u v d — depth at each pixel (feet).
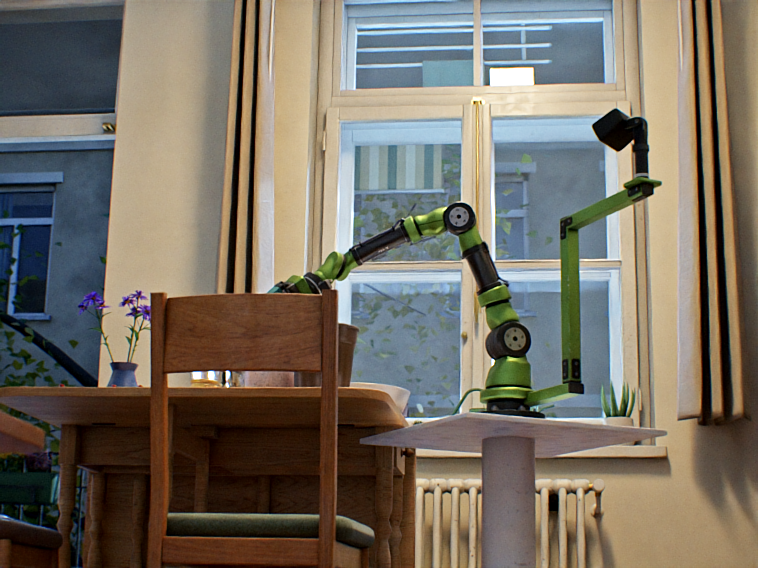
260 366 8.383
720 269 15.568
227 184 15.927
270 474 11.680
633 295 16.158
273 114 16.358
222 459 11.076
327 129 17.125
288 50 17.024
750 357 15.427
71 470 11.083
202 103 16.982
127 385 11.770
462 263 16.518
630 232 16.351
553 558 15.133
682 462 15.227
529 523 9.861
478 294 10.396
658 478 15.215
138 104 17.081
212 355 8.450
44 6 18.125
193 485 11.977
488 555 9.823
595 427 9.510
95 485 11.855
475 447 10.616
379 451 10.816
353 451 10.969
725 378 15.245
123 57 17.268
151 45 17.264
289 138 16.731
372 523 11.716
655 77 16.382
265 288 15.712
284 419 10.610
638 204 16.559
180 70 17.129
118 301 16.467
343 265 10.507
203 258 16.476
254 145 16.401
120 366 11.826
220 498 11.921
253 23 16.434
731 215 15.130
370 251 10.504
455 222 10.383
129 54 17.269
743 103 16.175
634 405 15.838
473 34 17.391
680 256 15.326
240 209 15.780
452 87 17.232
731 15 16.467
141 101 17.086
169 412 9.904
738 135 16.085
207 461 10.950
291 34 17.074
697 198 15.194
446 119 17.009
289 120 16.789
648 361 16.077
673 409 15.385
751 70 16.265
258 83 16.154
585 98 16.958
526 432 9.732
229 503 11.901
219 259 15.697
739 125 16.114
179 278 16.449
